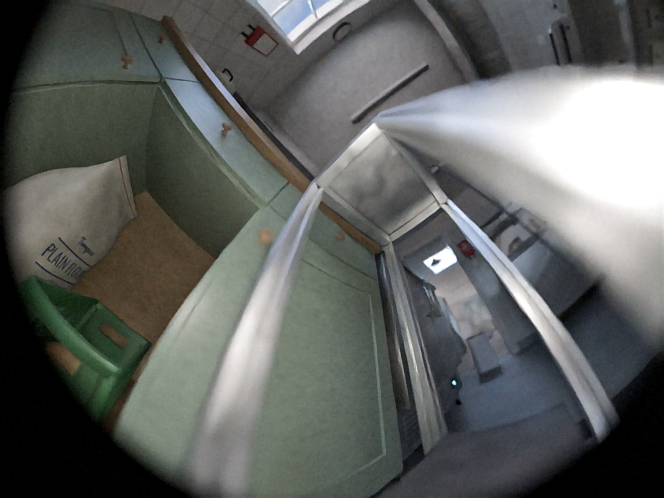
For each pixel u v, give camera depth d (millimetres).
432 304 578
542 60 620
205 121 265
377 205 471
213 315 101
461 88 1763
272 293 126
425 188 450
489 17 789
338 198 432
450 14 1025
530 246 890
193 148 244
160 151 232
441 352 380
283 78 1451
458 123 58
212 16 311
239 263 187
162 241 280
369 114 1962
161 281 205
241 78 911
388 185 441
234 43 572
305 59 1415
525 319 606
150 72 122
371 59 1624
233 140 334
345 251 479
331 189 440
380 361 222
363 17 1239
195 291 110
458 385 279
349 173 420
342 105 1896
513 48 838
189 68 253
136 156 189
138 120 149
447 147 90
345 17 1080
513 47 829
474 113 52
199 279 338
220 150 278
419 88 1797
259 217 294
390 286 503
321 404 85
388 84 1780
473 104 59
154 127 199
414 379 132
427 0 807
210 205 318
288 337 160
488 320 4786
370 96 1852
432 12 898
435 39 1454
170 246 301
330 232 484
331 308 276
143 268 168
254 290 115
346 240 533
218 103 336
